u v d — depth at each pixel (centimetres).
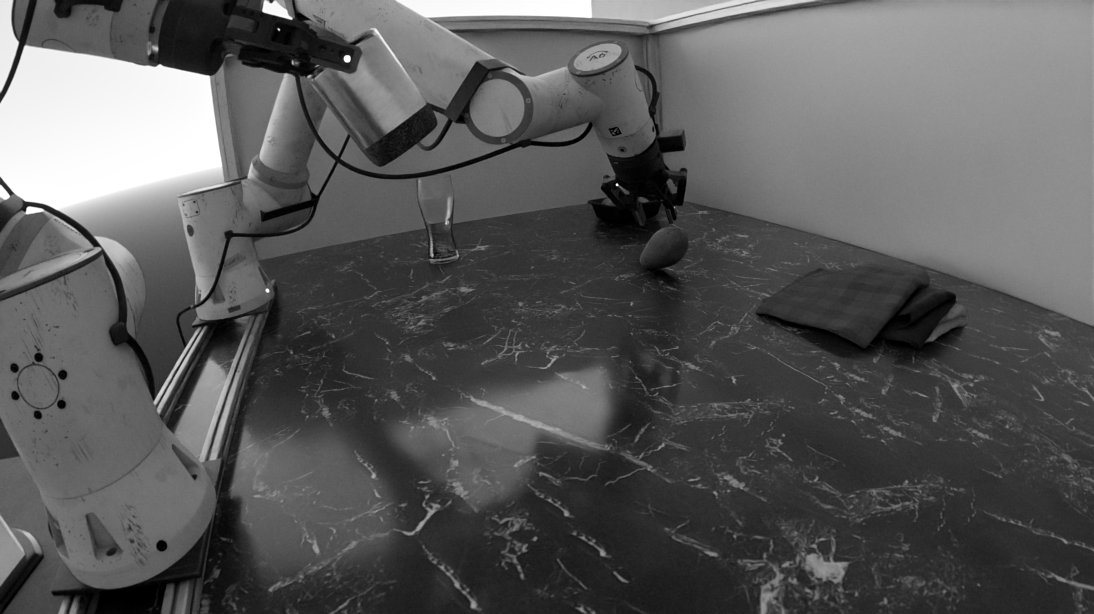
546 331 65.4
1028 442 32.1
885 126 81.3
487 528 33.6
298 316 76.3
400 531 33.3
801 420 42.2
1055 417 33.9
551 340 62.8
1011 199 60.4
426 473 39.7
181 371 54.3
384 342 65.1
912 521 28.3
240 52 31.2
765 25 101.8
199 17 27.2
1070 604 16.7
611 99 56.1
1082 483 25.2
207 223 66.2
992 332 52.8
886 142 82.2
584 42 134.7
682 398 48.1
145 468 25.4
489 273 90.8
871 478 33.4
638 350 58.6
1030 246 58.6
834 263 84.8
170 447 28.9
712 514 33.0
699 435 42.1
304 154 77.9
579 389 51.3
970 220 68.9
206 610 24.6
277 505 35.3
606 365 55.7
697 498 34.8
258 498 36.0
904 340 51.8
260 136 107.5
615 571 29.2
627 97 56.3
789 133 105.3
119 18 24.0
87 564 21.1
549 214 139.2
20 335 17.8
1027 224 58.4
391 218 128.9
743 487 35.2
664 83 143.7
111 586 21.9
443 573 29.6
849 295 61.9
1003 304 60.8
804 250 93.6
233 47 31.0
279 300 84.8
